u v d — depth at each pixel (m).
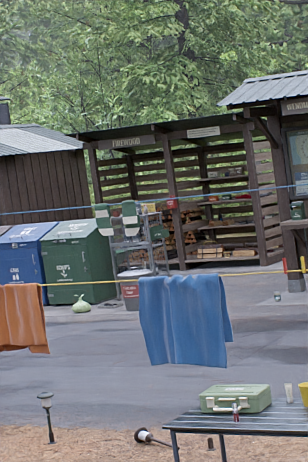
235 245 16.930
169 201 15.272
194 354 4.649
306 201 11.833
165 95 21.310
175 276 4.640
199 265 15.796
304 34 27.585
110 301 12.985
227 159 16.074
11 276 13.341
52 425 7.139
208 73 23.591
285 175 11.850
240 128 14.683
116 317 11.656
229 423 4.090
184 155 16.412
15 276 13.311
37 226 13.576
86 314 12.113
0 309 5.129
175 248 16.098
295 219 11.658
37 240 13.106
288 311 10.749
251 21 22.994
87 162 21.281
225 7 20.537
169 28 21.181
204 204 16.015
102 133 15.602
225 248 17.016
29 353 10.013
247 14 29.421
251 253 15.017
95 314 12.033
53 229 13.298
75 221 13.364
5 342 5.147
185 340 4.649
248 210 16.028
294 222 11.492
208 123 14.991
